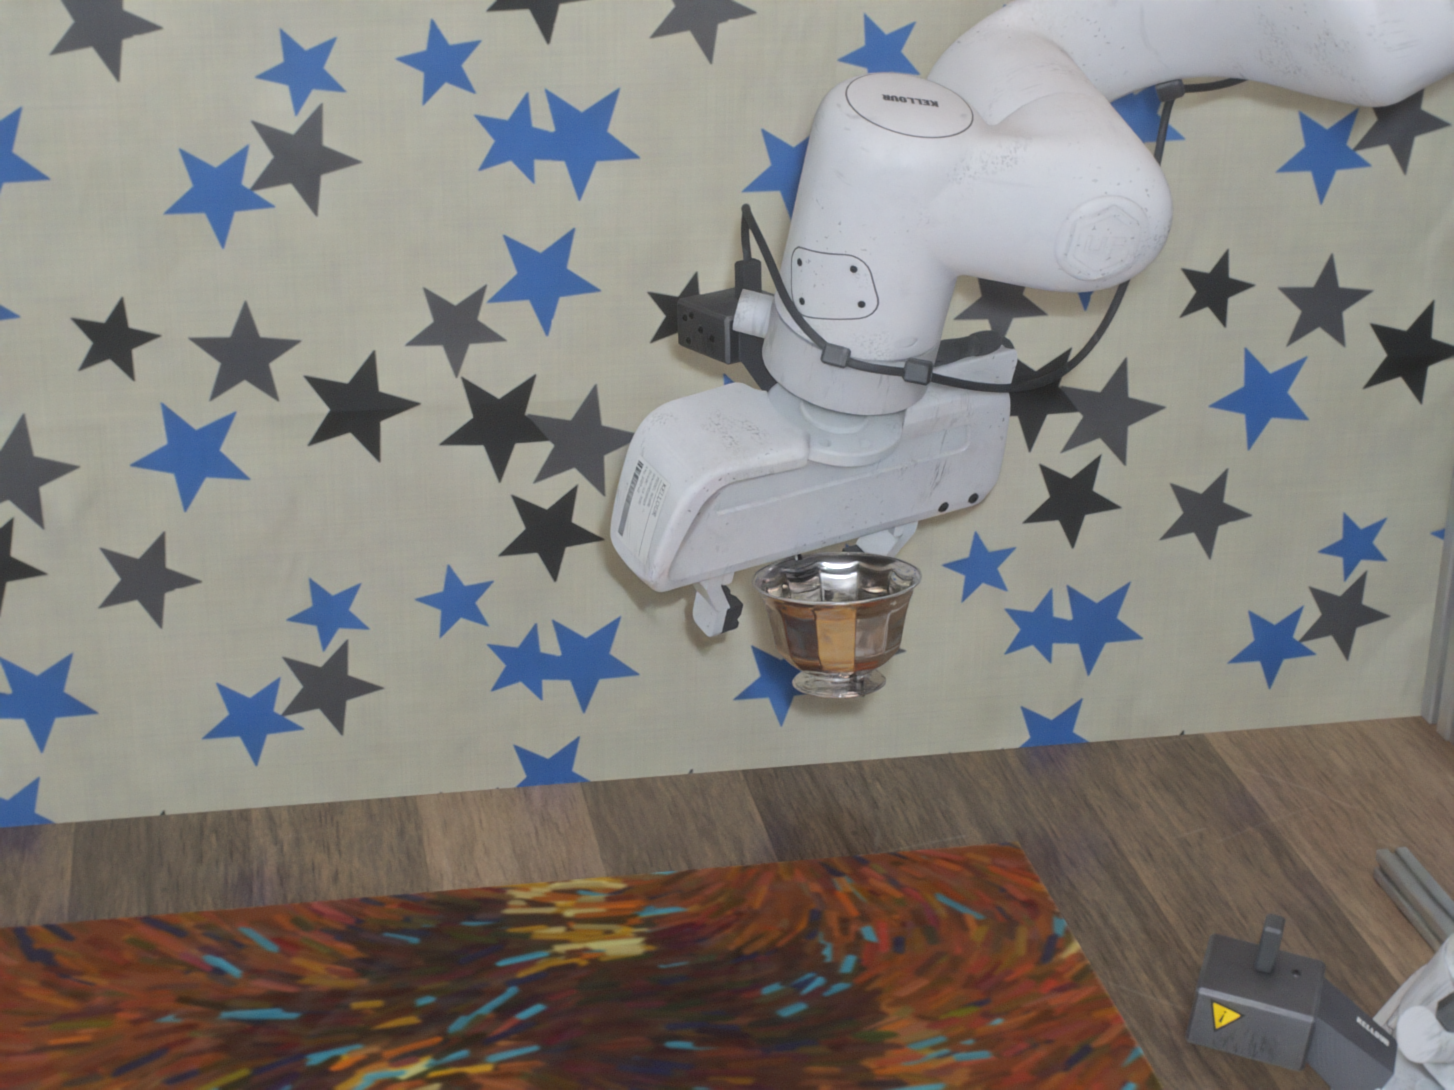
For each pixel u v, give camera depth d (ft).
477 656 5.259
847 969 4.757
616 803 5.334
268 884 5.014
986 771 5.486
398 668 5.236
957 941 4.852
